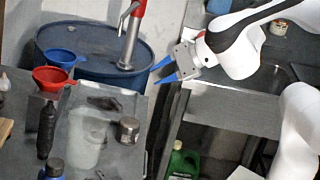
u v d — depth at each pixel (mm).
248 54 1157
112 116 1631
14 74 1730
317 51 2516
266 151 2860
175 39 2521
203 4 2371
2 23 1677
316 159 1192
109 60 2105
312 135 1082
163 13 2452
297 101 1154
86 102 1671
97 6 2441
